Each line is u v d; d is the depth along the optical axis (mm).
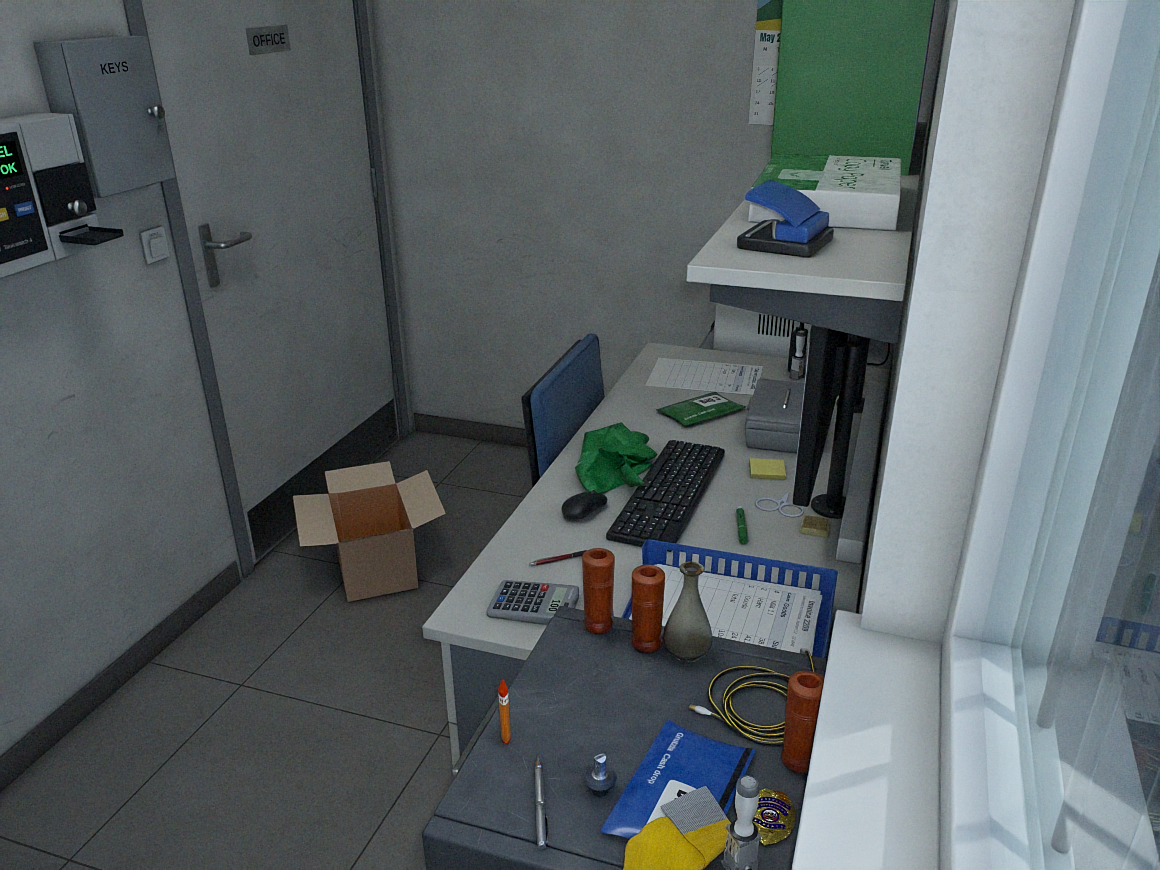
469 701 1662
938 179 866
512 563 1782
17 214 1965
